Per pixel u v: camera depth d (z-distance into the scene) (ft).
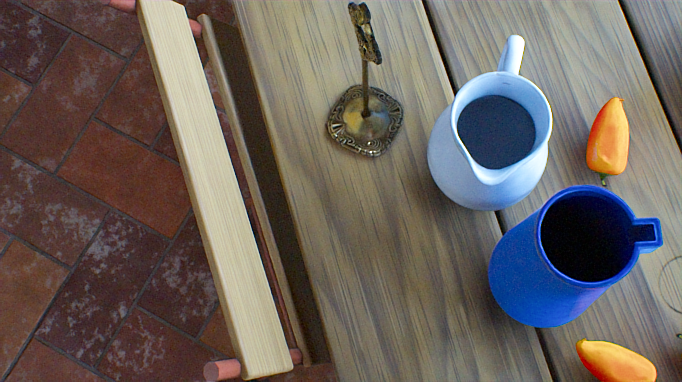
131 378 5.403
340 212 3.101
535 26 3.278
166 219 5.668
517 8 3.299
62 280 5.575
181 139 2.921
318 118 3.197
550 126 2.568
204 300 5.522
